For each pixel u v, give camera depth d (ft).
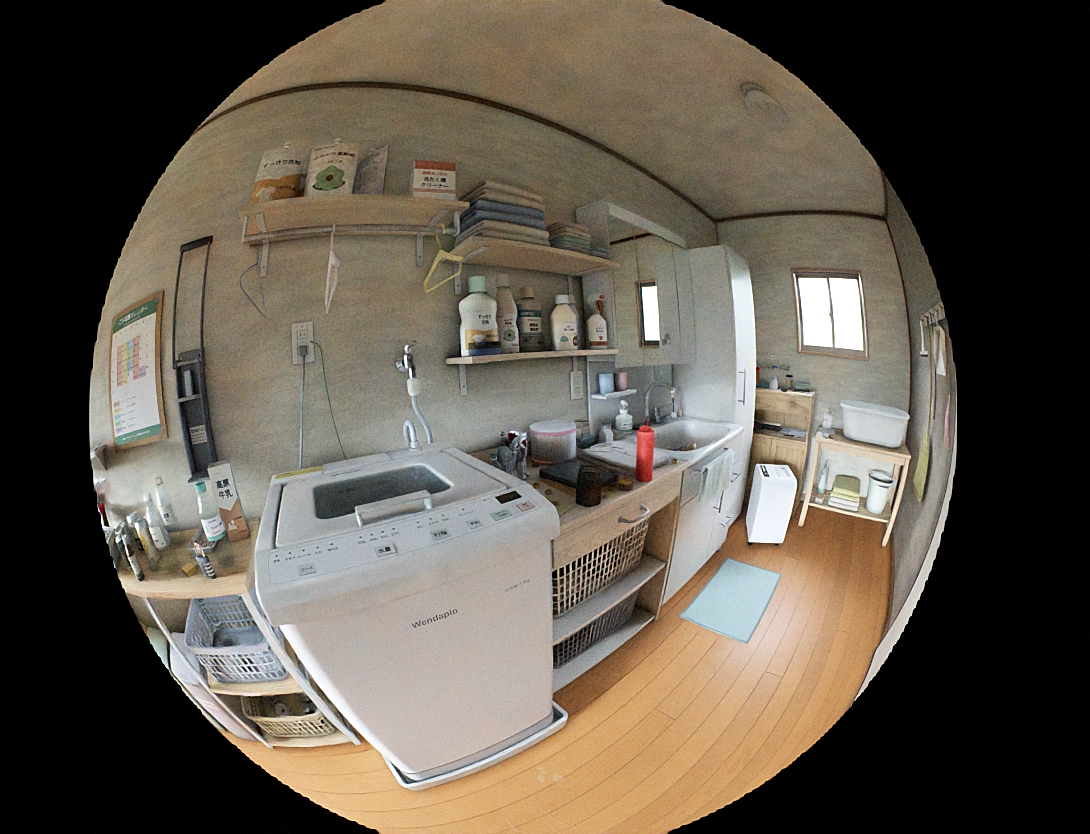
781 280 6.437
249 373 2.424
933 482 1.533
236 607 2.305
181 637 1.395
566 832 0.955
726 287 4.988
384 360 3.267
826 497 5.550
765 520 5.223
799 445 5.919
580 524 2.699
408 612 1.522
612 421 5.369
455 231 2.729
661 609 4.485
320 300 2.765
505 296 3.598
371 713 1.381
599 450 4.082
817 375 6.124
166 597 0.988
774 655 2.754
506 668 1.998
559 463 3.837
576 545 2.771
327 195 1.920
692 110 2.980
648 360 4.865
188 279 1.764
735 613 3.889
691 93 2.539
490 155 3.529
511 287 4.032
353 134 2.457
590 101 3.274
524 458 3.602
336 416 3.036
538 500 2.110
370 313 3.101
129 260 0.881
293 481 2.333
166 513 1.557
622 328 4.426
